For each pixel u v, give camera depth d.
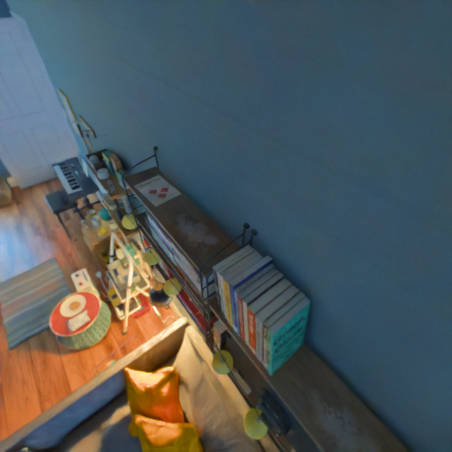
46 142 3.787
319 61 0.373
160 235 0.983
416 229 0.364
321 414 0.603
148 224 1.154
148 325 2.411
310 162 0.462
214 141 0.685
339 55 0.348
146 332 2.364
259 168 0.583
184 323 1.743
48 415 1.366
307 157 0.463
